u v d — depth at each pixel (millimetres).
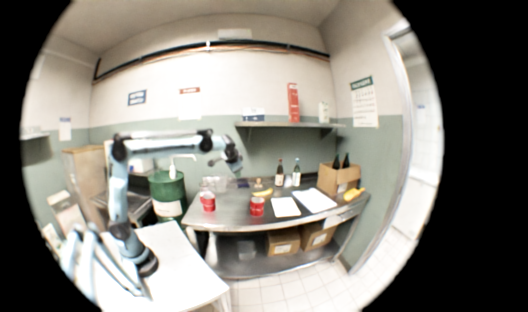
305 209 668
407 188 460
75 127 909
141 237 425
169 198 785
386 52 289
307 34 1051
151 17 871
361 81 683
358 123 810
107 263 180
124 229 239
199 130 355
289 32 1059
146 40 1086
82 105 1005
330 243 818
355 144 865
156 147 314
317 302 281
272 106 1141
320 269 667
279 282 672
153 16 866
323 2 577
